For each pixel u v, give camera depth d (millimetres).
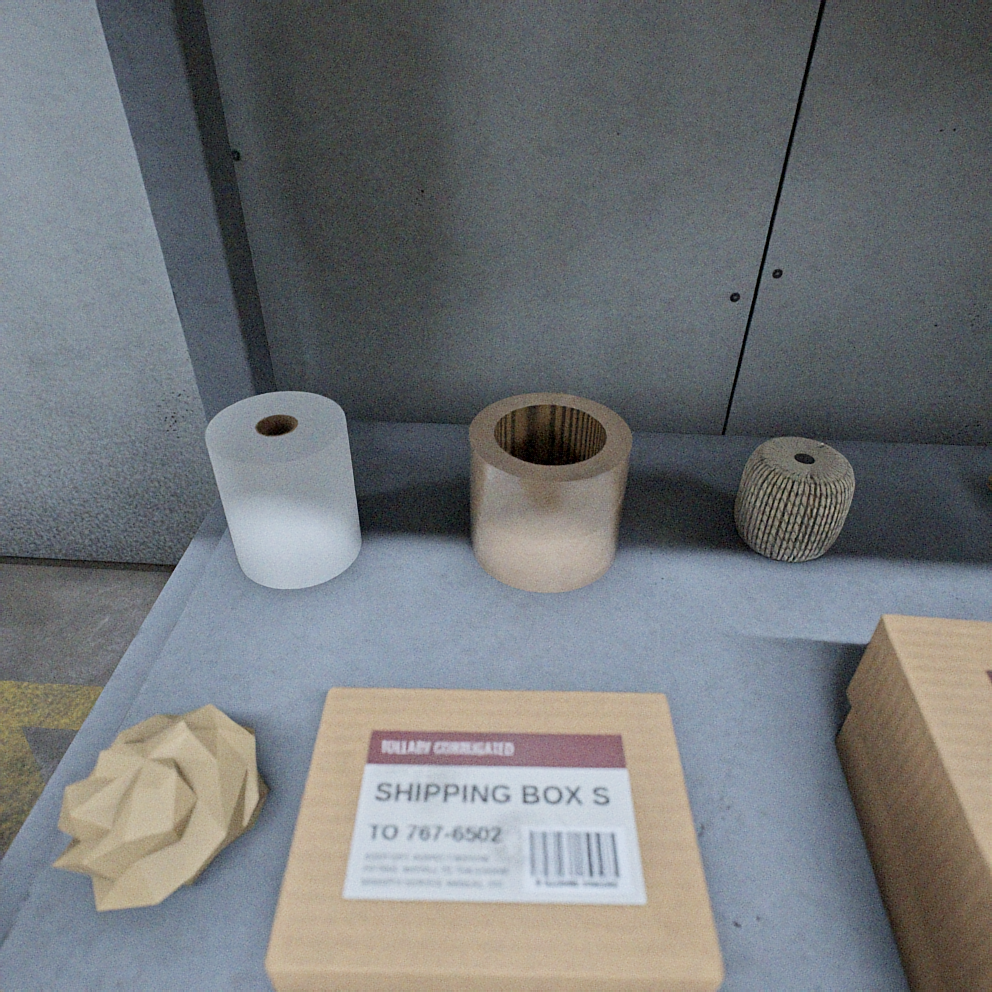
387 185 590
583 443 536
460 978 258
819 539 519
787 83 528
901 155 551
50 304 673
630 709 342
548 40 523
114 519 825
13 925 341
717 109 541
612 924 268
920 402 672
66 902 349
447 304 647
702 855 368
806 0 498
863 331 636
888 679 351
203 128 504
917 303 618
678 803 305
